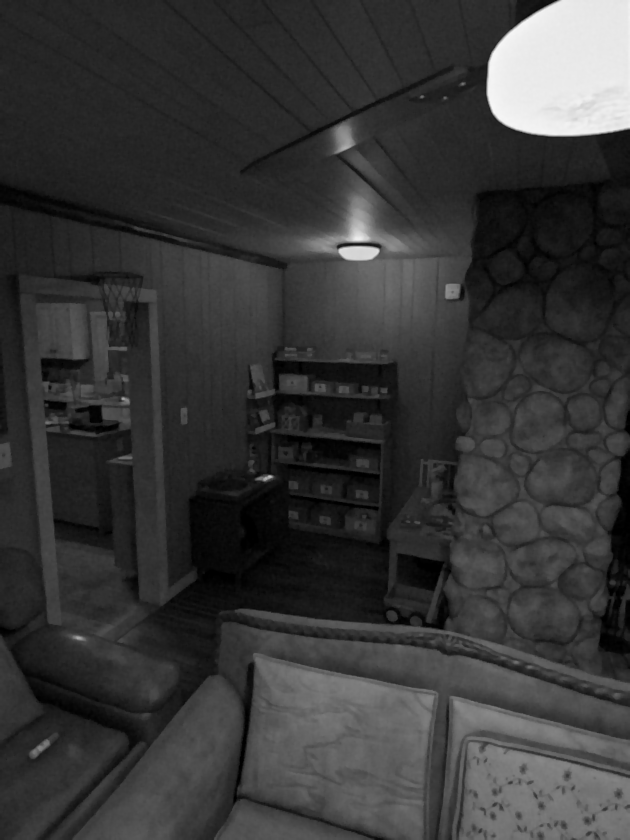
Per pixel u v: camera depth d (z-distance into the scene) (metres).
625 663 2.837
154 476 3.267
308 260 4.533
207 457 3.822
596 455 2.224
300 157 0.887
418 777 1.426
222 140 1.637
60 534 4.590
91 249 2.669
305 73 1.194
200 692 1.732
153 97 1.329
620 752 1.306
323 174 1.996
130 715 1.824
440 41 1.052
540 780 1.204
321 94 1.302
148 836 1.267
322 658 1.634
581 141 1.614
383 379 4.553
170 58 1.133
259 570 3.953
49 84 1.257
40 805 1.515
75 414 4.681
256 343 4.384
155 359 3.172
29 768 1.634
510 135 1.564
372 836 1.435
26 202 2.261
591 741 1.329
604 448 2.228
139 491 3.334
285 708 1.539
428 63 1.143
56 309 6.889
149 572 3.412
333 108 1.385
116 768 1.657
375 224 2.968
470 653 1.492
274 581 3.783
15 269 2.285
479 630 2.516
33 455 2.426
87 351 7.154
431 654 1.526
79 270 2.609
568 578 2.335
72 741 1.745
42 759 1.672
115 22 0.999
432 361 4.367
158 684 1.852
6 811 1.489
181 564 3.622
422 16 0.967
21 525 2.413
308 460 4.629
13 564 2.039
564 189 2.134
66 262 2.532
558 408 2.251
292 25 1.003
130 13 0.969
